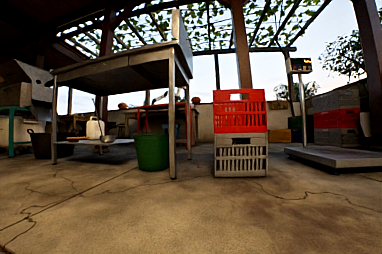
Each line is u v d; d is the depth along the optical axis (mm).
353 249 218
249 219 372
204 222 374
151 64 1025
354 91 1393
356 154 680
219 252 261
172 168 774
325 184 538
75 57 3033
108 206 446
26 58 2862
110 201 483
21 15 1771
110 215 393
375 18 1101
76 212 389
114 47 3025
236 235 310
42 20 1981
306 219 334
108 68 879
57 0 1691
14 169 788
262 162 794
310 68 1140
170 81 791
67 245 257
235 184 662
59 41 2471
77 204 437
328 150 876
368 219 289
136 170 941
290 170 796
